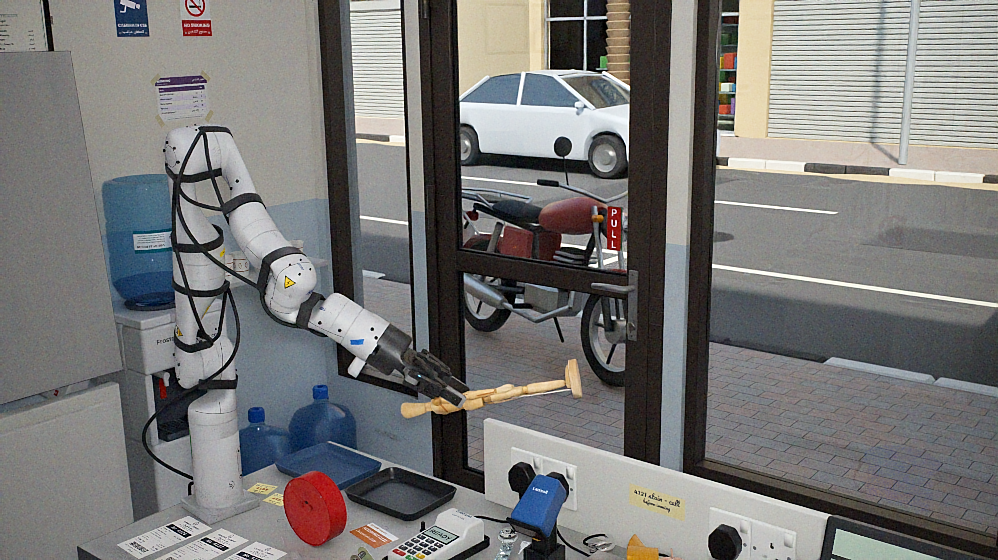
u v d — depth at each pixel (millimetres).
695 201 2993
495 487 1975
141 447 3247
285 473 2121
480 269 3558
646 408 3228
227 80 3633
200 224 1748
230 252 3748
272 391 4001
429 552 1719
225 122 3652
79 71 3194
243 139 3724
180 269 1752
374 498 2004
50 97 2644
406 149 3698
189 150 1671
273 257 1599
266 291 1623
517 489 1856
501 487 1965
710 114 2939
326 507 1777
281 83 3825
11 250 2579
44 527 2674
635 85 3021
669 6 2894
